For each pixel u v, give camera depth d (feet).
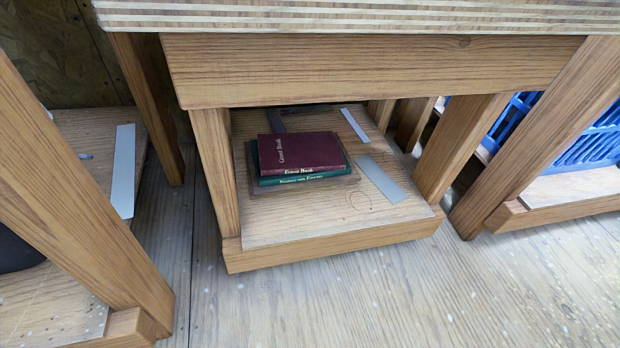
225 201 1.539
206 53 0.836
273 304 2.036
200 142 1.214
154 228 2.367
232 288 2.087
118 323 1.324
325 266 2.277
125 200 1.750
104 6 0.620
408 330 2.001
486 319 2.106
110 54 2.294
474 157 3.441
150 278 1.564
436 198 2.101
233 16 0.695
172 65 0.837
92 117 2.275
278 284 2.140
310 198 2.033
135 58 1.795
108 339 1.288
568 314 2.192
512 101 2.190
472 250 2.514
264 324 1.940
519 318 2.134
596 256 2.596
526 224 2.257
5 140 0.707
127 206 1.719
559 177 2.308
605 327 2.149
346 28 0.784
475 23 0.870
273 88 0.973
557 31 0.969
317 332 1.937
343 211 1.980
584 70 1.535
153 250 2.233
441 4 0.800
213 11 0.676
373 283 2.216
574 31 0.987
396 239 2.170
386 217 1.980
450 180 1.958
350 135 2.595
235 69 0.892
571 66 1.591
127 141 2.118
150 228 2.364
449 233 2.619
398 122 3.671
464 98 1.653
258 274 2.179
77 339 1.233
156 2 0.636
